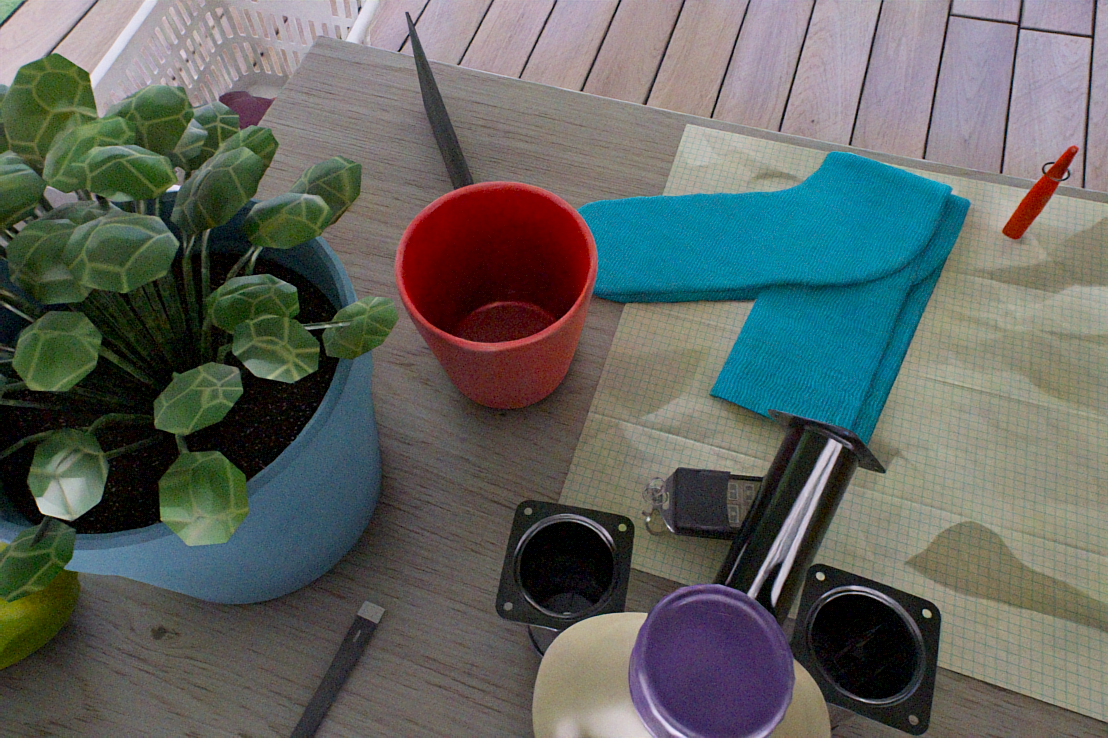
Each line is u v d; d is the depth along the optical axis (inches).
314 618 17.30
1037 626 16.94
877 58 74.32
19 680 16.91
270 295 11.56
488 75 25.29
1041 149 68.51
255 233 11.39
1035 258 21.39
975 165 67.89
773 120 71.00
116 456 12.77
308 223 11.36
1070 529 17.90
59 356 9.58
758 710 7.87
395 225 22.47
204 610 17.45
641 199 22.44
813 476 16.20
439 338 16.23
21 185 10.53
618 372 20.01
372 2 63.16
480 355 16.25
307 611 17.38
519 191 18.09
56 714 16.58
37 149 11.03
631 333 20.55
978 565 17.55
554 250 18.84
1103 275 21.08
